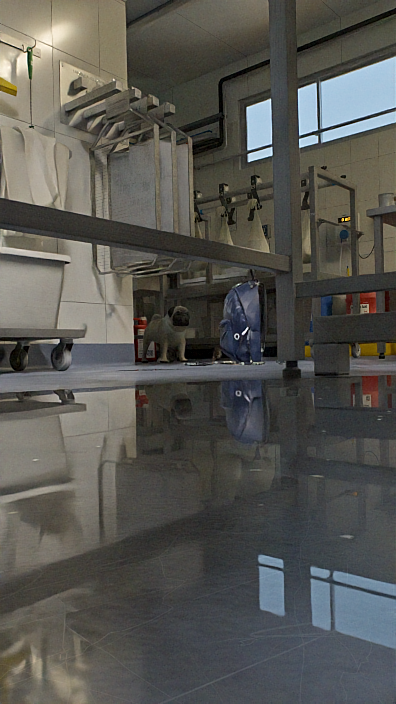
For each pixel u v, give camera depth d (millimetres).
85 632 111
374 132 5843
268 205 6600
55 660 101
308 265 6288
